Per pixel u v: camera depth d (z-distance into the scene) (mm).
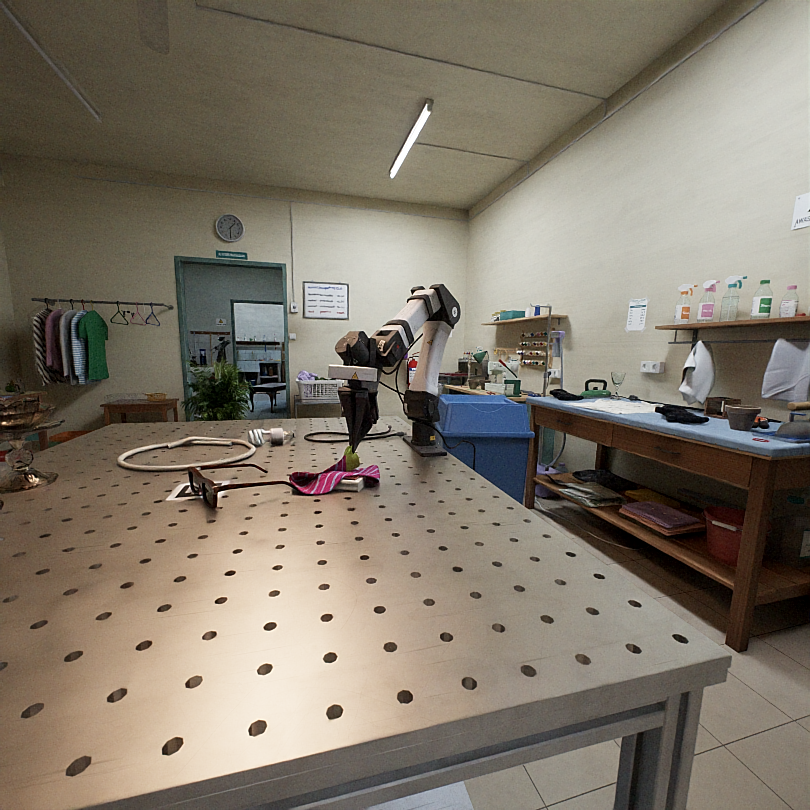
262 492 708
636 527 2019
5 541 517
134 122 3268
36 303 4072
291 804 270
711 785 1031
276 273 8261
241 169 4095
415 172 4106
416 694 296
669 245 2432
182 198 4280
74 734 261
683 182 2334
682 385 2121
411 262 5062
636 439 1911
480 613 388
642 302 2628
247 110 3081
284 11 2175
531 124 3214
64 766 241
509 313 3935
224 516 604
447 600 408
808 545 1630
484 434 2082
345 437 1166
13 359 4010
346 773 261
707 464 1583
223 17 2220
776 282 1899
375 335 900
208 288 7960
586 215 3108
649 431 1805
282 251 4630
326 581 438
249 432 1032
